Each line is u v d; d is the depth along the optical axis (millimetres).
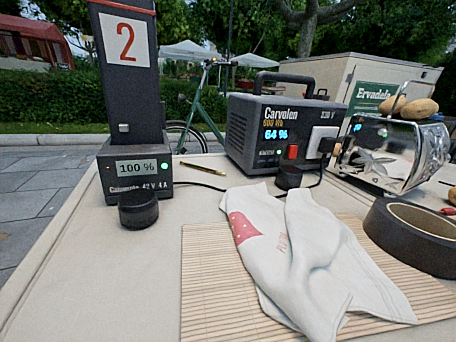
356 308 192
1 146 2311
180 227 291
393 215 278
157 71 310
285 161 469
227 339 166
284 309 174
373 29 18742
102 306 185
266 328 176
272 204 359
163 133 420
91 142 2603
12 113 2849
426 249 241
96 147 2531
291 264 200
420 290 226
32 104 2860
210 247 257
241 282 215
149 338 166
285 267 217
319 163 514
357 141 444
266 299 193
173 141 2983
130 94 308
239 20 16388
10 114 2841
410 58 21260
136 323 175
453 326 196
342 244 274
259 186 406
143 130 338
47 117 2920
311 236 254
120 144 335
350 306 194
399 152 381
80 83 2878
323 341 154
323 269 215
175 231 283
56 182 1683
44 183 1655
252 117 405
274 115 404
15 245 1072
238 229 271
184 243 260
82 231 269
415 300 214
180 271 224
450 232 275
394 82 1621
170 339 166
